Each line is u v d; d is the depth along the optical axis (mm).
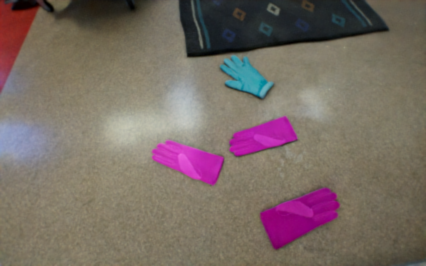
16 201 416
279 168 437
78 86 551
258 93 509
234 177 430
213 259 364
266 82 526
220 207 403
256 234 380
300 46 603
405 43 600
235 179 428
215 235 381
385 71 553
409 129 472
